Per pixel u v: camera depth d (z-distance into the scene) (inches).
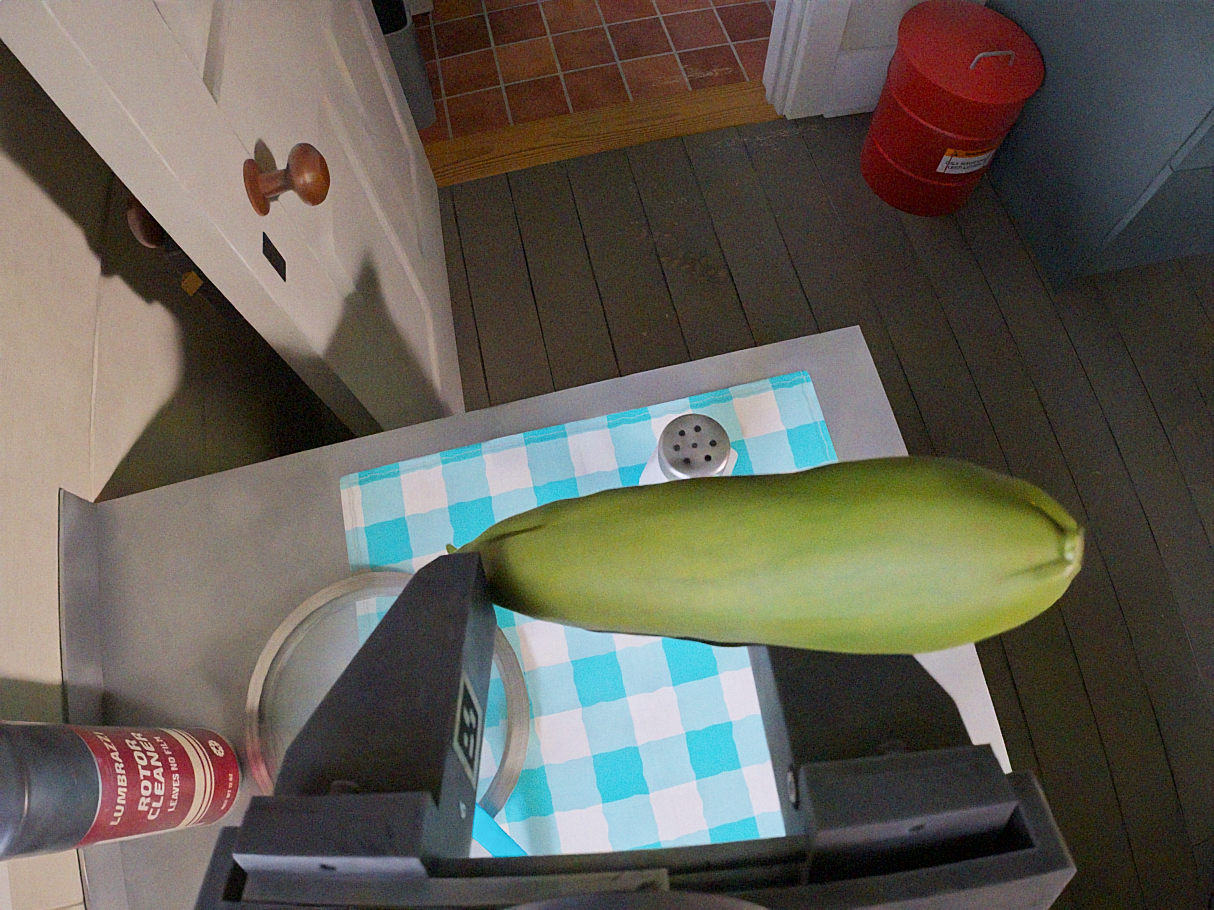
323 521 20.05
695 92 70.50
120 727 14.65
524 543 7.19
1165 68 42.03
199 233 19.26
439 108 71.43
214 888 4.57
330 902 4.54
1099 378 59.10
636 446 20.33
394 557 19.61
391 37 59.38
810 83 64.84
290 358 26.41
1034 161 59.56
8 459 17.15
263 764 17.53
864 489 4.69
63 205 21.38
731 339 61.56
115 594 19.59
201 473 28.11
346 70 38.39
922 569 4.32
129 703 18.57
